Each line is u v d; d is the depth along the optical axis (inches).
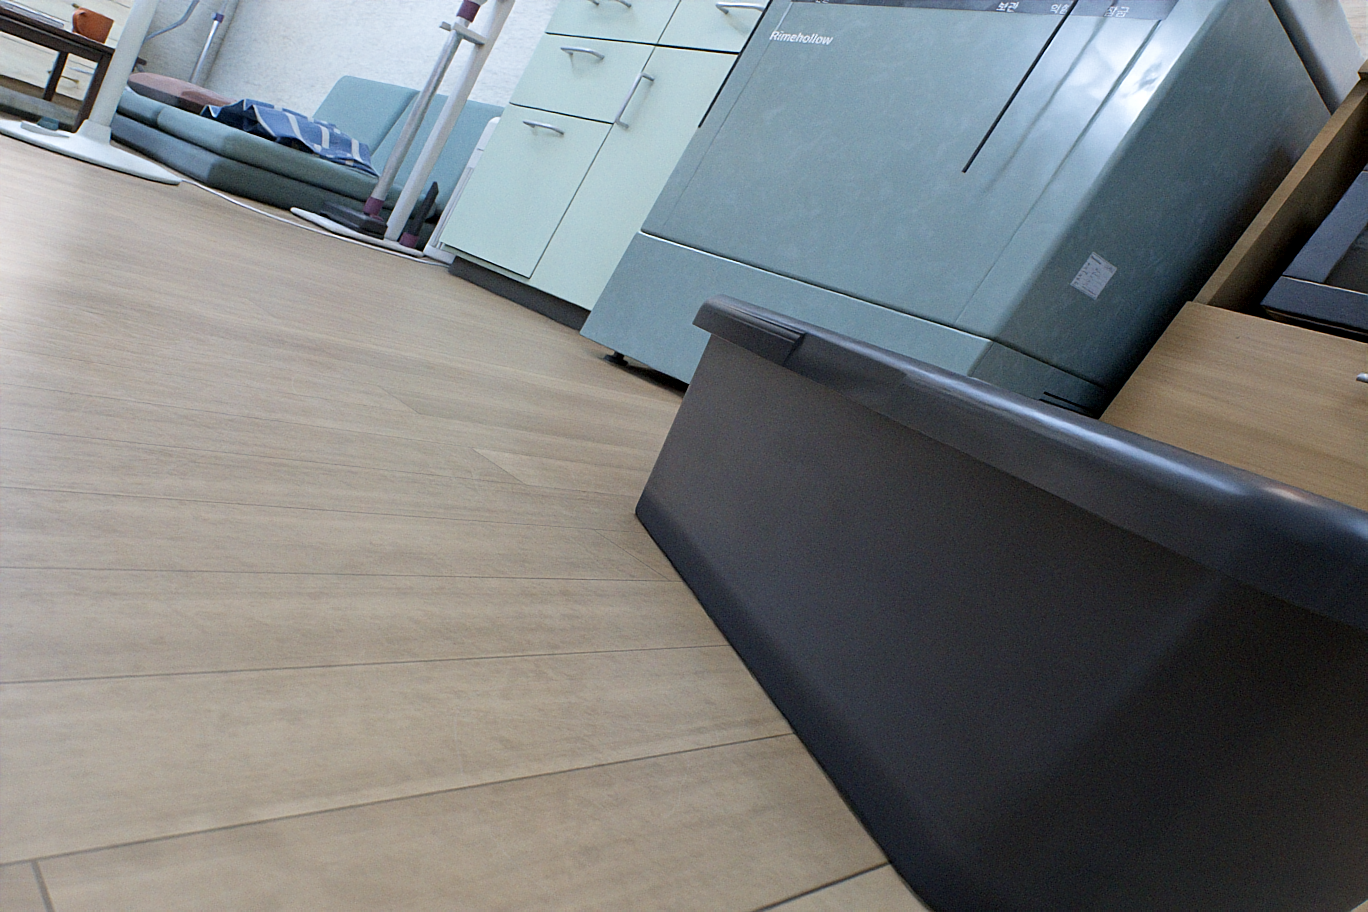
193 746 10.20
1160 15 41.15
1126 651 10.47
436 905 9.14
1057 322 46.34
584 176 76.94
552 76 82.08
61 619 11.69
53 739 9.56
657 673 16.23
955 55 47.47
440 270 90.50
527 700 13.74
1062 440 11.67
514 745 12.43
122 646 11.57
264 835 9.26
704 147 57.78
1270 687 9.62
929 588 13.80
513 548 19.98
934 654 13.23
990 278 44.15
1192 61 40.49
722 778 13.46
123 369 23.00
